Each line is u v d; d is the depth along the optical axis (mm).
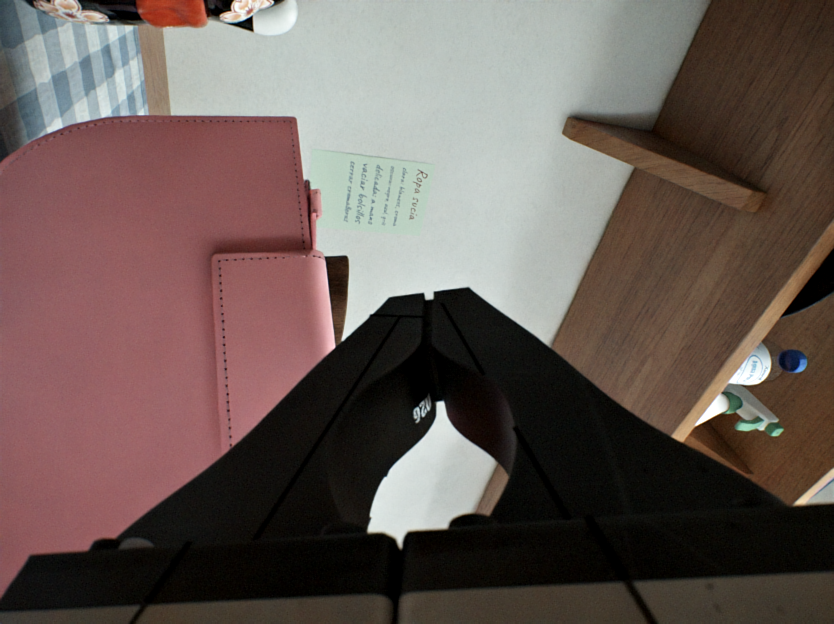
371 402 86
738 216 501
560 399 73
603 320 704
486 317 96
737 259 500
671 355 579
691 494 56
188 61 479
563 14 524
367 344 95
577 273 751
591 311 732
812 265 443
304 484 67
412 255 669
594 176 653
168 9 215
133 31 368
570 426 68
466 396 89
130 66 365
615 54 561
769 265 467
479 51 529
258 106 517
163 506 68
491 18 512
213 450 173
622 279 668
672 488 57
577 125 576
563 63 555
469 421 93
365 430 86
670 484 58
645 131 615
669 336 583
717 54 533
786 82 458
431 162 594
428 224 645
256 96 510
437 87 542
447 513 1106
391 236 644
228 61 486
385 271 676
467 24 510
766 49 478
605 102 593
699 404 544
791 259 447
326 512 62
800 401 777
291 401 83
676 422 568
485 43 525
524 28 524
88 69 289
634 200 651
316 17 479
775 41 470
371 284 684
